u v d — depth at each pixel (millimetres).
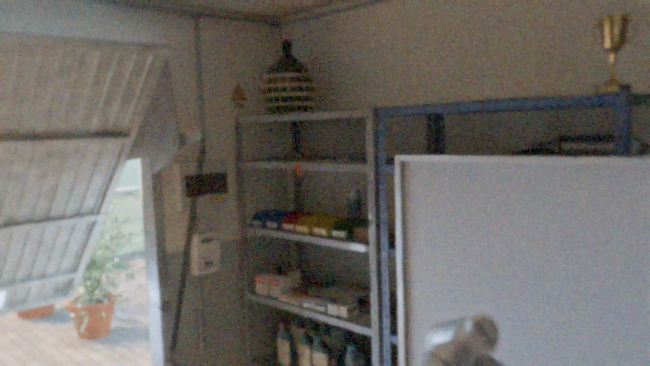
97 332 5273
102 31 2764
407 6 2849
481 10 2568
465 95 2664
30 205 3037
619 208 1677
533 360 1911
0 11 2457
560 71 2344
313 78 3366
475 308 2050
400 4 2878
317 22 3302
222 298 3311
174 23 3026
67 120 2735
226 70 3263
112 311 5374
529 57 2431
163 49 2679
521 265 1910
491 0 2530
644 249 1639
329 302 2900
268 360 3315
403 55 2893
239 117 3167
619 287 1697
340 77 3213
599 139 2141
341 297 3052
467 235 2046
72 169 3001
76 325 5249
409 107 2350
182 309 3132
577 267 1779
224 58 3250
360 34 3081
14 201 2952
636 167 1635
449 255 2107
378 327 2578
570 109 2329
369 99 3078
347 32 3146
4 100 2467
